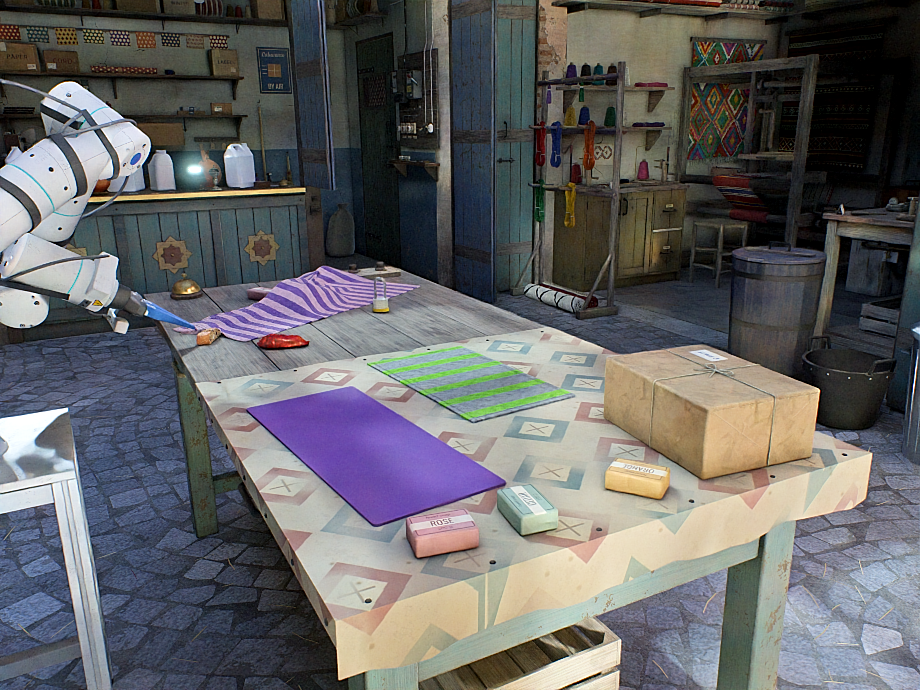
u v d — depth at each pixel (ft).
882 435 10.397
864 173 20.168
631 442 3.903
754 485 3.431
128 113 21.586
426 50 18.814
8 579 7.315
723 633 4.297
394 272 8.254
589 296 16.596
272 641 6.372
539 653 5.160
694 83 20.774
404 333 6.011
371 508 3.233
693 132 21.182
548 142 19.171
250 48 22.648
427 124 19.293
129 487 9.123
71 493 4.407
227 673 6.010
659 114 20.555
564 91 18.930
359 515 3.204
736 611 4.180
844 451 3.774
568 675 4.202
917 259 10.583
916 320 10.716
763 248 12.266
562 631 4.856
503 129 18.234
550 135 19.140
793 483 3.517
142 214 15.727
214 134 22.774
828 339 11.227
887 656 6.143
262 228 16.936
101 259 5.178
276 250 17.190
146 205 15.675
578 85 19.141
